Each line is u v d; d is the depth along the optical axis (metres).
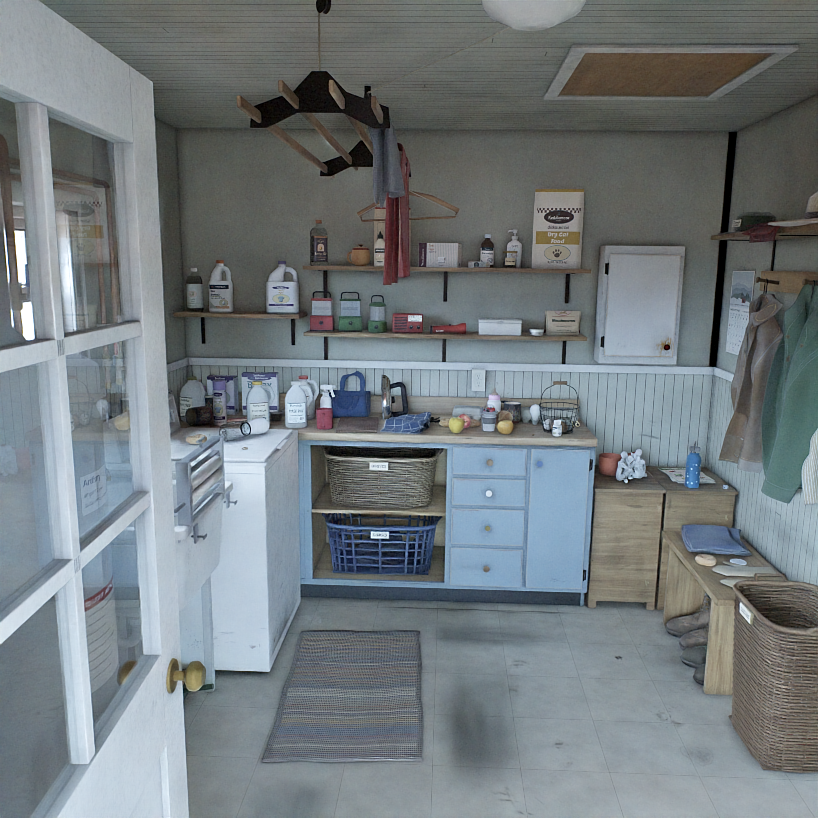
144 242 1.242
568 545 3.754
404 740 2.751
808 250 3.063
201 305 4.011
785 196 3.283
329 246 4.054
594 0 1.990
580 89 2.957
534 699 3.040
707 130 3.835
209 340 4.179
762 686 2.605
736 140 3.861
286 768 2.605
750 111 3.361
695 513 3.746
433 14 2.118
